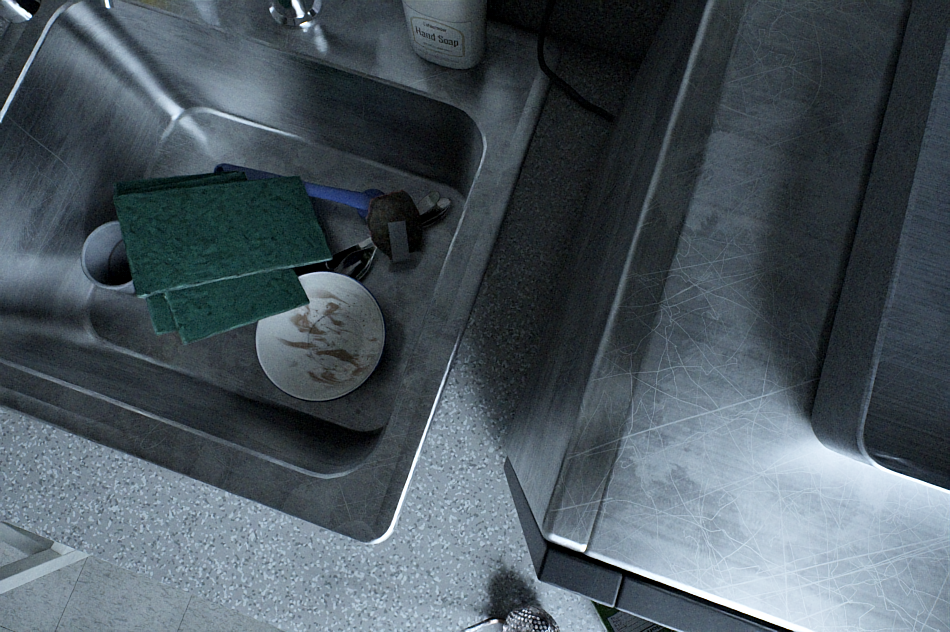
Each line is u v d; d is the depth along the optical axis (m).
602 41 0.460
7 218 0.500
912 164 0.150
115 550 0.410
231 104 0.622
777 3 0.189
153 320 0.477
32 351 0.485
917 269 0.169
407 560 0.406
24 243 0.523
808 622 0.157
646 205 0.179
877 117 0.182
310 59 0.474
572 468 0.165
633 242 0.178
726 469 0.164
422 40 0.440
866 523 0.161
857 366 0.145
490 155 0.455
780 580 0.159
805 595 0.158
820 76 0.184
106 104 0.560
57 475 0.419
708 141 0.181
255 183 0.575
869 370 0.139
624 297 0.173
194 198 0.540
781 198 0.178
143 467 0.419
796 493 0.163
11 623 1.252
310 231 0.569
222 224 0.537
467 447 0.419
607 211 0.269
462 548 0.407
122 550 0.410
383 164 0.635
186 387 0.547
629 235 0.186
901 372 0.164
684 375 0.169
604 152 0.409
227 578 0.406
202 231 0.526
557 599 0.400
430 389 0.422
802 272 0.173
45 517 0.414
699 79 0.185
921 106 0.156
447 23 0.407
